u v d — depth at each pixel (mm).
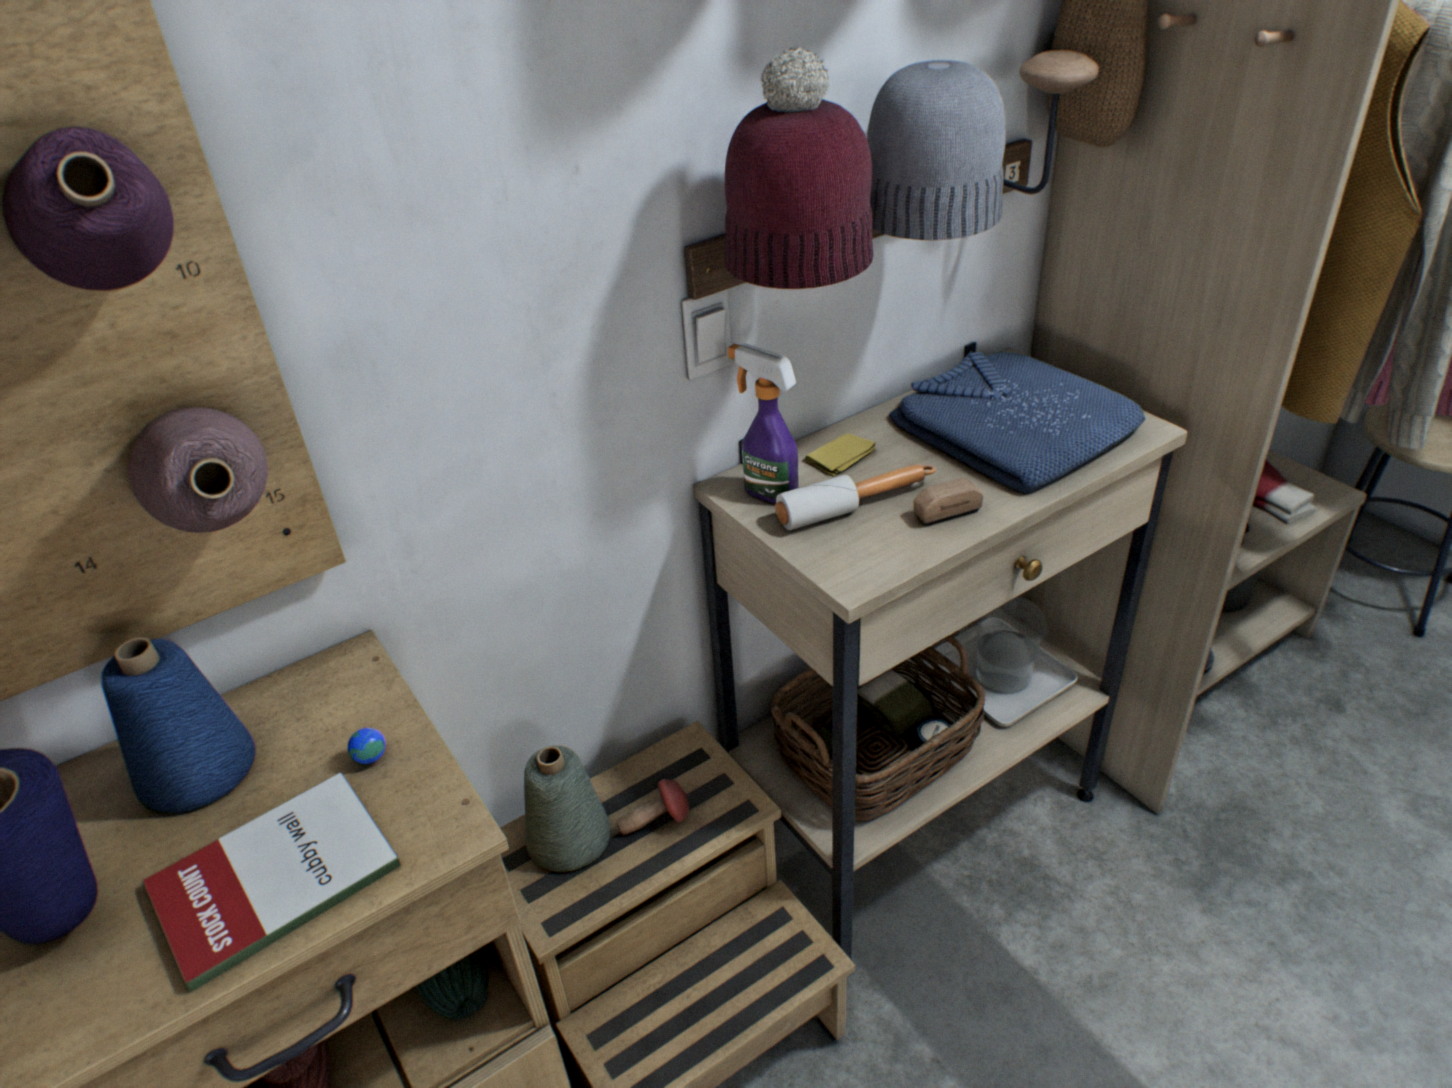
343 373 1197
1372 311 1498
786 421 1635
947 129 1279
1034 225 1747
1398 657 2401
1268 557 2087
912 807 1783
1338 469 2849
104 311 1004
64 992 996
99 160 783
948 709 1952
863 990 1850
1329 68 1306
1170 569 1827
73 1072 934
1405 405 1617
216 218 1021
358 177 1106
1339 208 1476
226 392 1104
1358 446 2778
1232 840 2047
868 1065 1747
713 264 1394
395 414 1258
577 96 1199
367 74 1064
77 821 1157
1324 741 2224
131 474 1046
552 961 1512
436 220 1175
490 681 1544
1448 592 2561
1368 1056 1712
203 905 1048
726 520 1534
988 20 1486
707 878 1648
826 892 2008
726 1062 1597
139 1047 959
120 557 1123
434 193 1159
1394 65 1354
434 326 1233
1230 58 1402
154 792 1139
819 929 1688
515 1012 1360
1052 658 2017
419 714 1254
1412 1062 1701
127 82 929
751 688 1907
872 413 1712
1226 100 1428
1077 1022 1784
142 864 1106
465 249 1210
